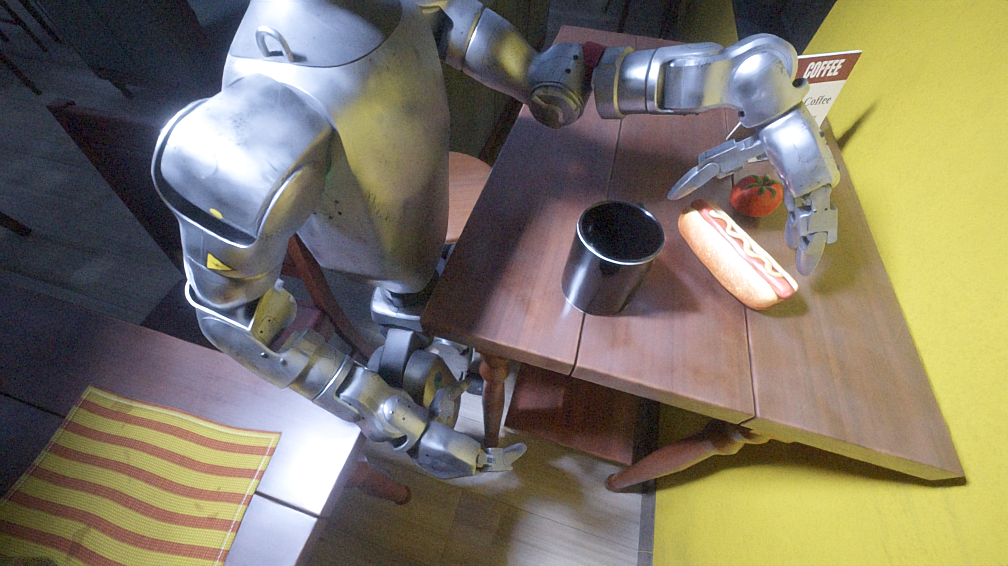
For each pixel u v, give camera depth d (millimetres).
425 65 331
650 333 392
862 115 601
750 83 316
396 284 444
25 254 1567
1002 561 306
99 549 390
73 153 1958
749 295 389
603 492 1098
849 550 436
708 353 380
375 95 273
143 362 509
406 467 1127
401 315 555
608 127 610
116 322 544
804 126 319
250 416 471
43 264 1539
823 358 379
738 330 396
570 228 477
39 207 1726
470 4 380
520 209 496
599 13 3164
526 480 1112
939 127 462
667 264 446
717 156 372
